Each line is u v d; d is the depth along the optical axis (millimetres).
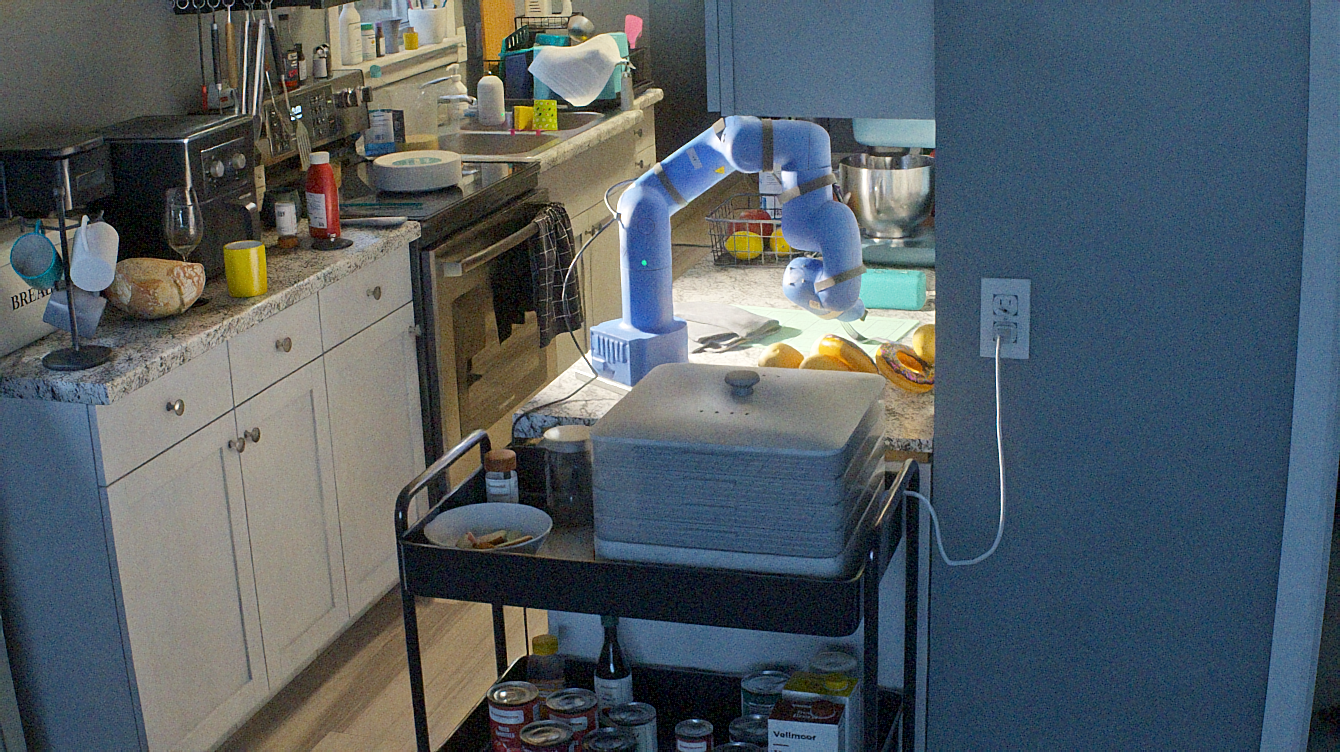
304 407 3745
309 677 3932
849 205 3631
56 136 3539
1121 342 2453
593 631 2827
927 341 2767
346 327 3897
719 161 2898
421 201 4377
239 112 4064
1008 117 2411
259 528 3567
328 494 3853
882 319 3194
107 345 3211
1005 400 2526
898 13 2428
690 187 2915
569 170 5180
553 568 2310
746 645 2756
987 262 2477
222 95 4301
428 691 3860
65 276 3065
